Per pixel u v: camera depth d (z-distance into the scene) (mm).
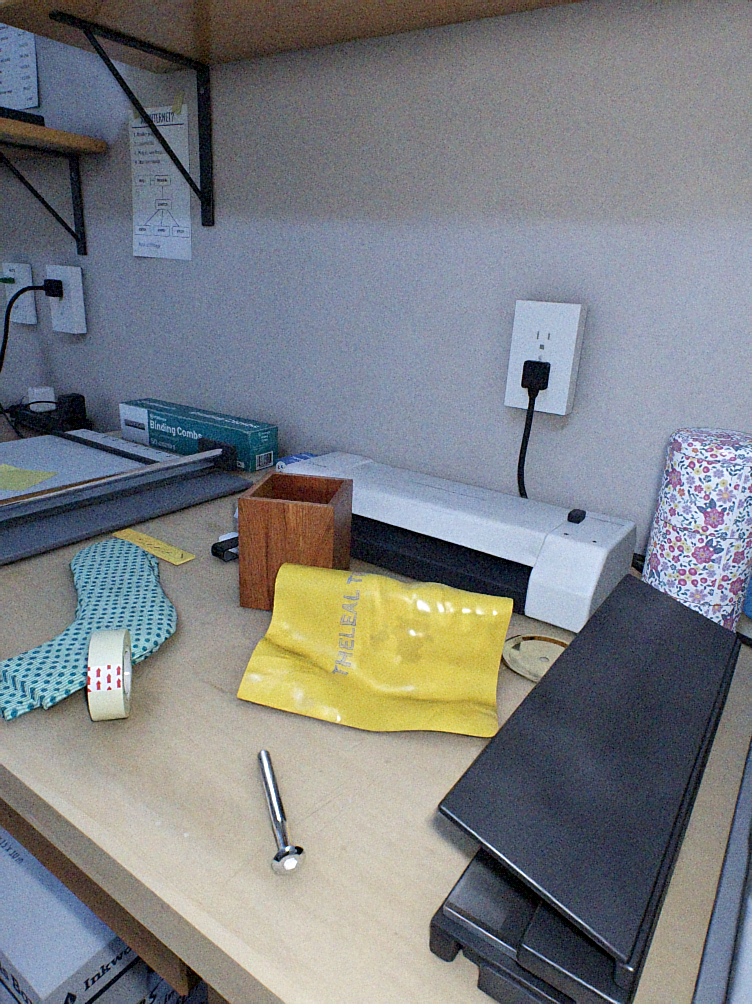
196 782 371
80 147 1042
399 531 662
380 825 350
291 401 984
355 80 799
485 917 282
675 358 672
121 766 380
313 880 316
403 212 805
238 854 328
